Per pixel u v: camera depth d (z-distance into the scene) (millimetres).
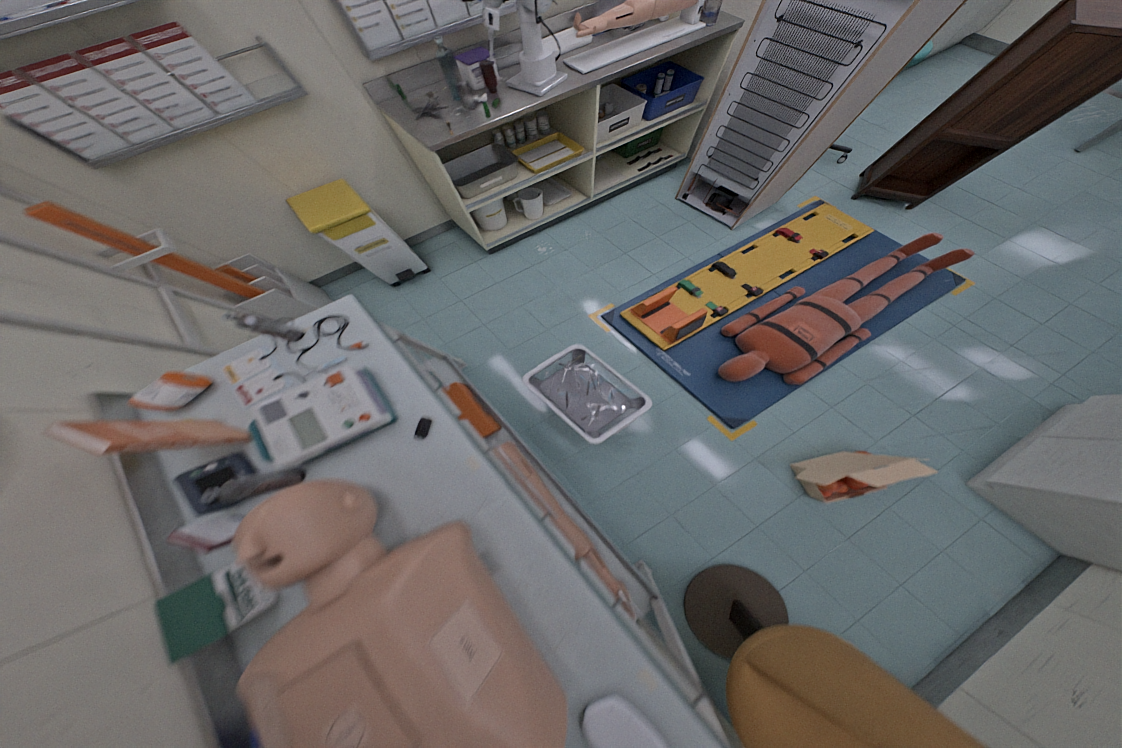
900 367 1465
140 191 1038
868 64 955
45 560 457
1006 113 1277
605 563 1047
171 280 1126
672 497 1303
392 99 1153
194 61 847
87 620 445
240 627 539
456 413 783
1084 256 1642
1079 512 998
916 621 1119
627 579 1027
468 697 363
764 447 1360
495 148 1420
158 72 832
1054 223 1727
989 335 1504
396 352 723
